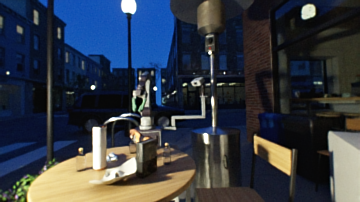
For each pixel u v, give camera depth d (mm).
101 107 6202
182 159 837
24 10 18987
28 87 18572
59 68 24903
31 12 19301
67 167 766
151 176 653
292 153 721
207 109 18916
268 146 892
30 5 19170
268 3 3166
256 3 3552
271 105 3142
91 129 6023
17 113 17575
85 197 517
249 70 3877
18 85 17427
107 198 508
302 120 2021
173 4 1560
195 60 18883
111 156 910
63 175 680
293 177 709
